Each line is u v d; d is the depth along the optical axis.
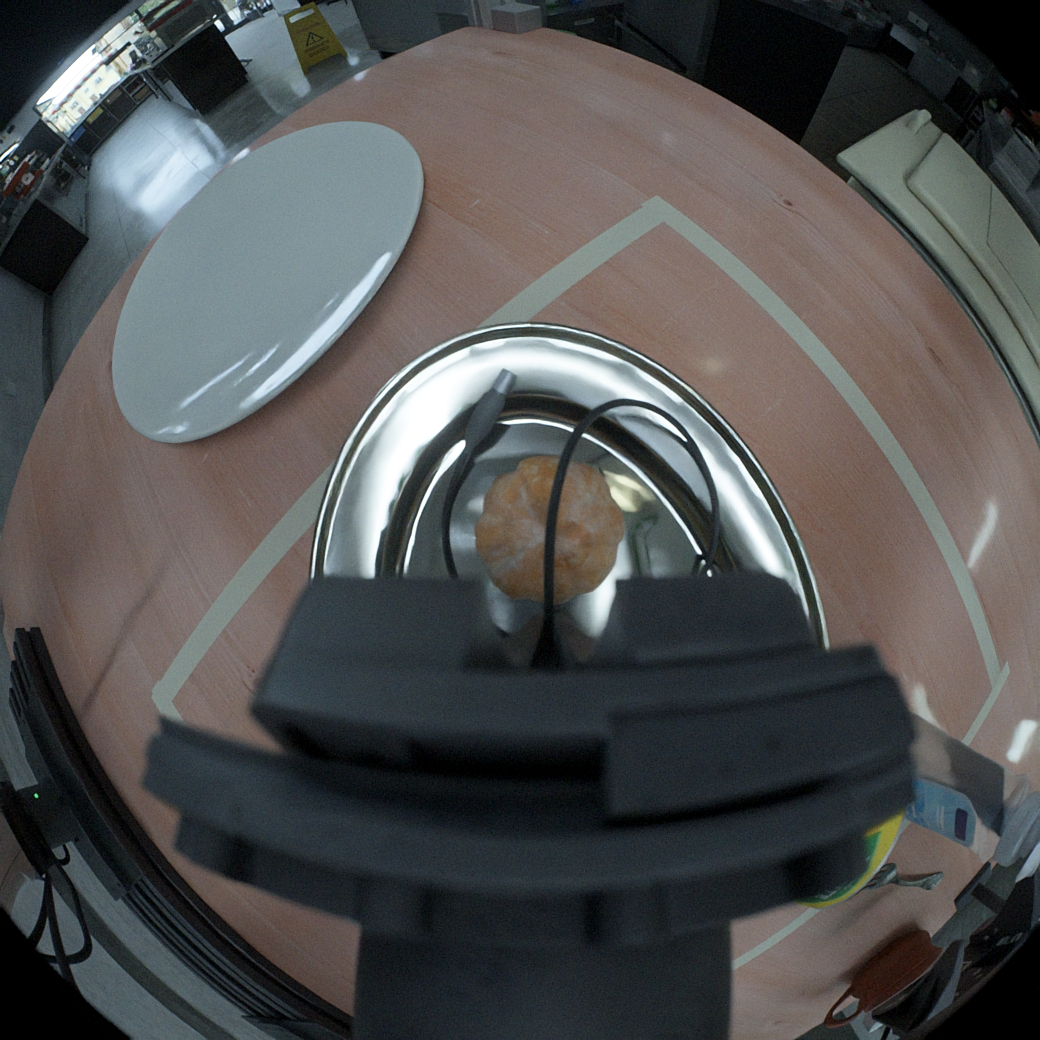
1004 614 0.183
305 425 0.224
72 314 1.423
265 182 0.239
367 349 0.226
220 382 0.218
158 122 1.696
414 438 0.205
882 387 0.205
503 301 0.223
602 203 0.225
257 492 0.223
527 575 0.170
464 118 0.241
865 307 0.210
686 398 0.194
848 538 0.200
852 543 0.200
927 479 0.198
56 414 0.252
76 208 1.318
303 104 1.402
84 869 0.354
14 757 0.368
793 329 0.211
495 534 0.172
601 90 0.238
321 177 0.234
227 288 0.231
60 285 1.510
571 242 0.224
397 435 0.204
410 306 0.226
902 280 0.209
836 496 0.203
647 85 0.237
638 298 0.218
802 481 0.205
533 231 0.226
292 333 0.217
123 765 0.216
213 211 0.239
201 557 0.223
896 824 0.098
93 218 1.569
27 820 0.091
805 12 0.381
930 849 0.167
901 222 0.227
